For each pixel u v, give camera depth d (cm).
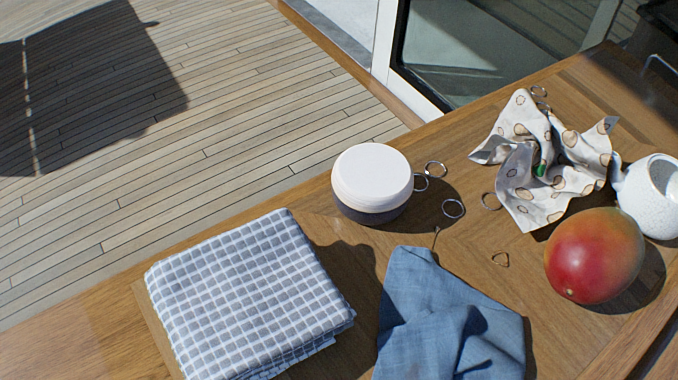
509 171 55.8
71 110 187.9
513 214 53.8
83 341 42.7
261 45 221.5
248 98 195.3
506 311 46.2
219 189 163.2
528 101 56.0
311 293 41.8
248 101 194.1
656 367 48.3
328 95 198.6
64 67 209.2
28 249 141.3
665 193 57.7
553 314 47.5
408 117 192.0
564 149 56.8
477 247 52.9
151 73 205.4
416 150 62.3
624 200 54.2
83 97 193.8
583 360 43.8
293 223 45.4
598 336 45.6
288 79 204.7
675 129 70.0
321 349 42.7
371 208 49.7
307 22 237.0
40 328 42.9
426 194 57.6
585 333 45.9
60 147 173.2
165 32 228.6
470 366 41.3
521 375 41.0
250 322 39.0
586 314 47.4
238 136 180.5
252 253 43.6
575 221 45.9
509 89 72.7
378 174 51.1
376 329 46.0
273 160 173.2
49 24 239.5
